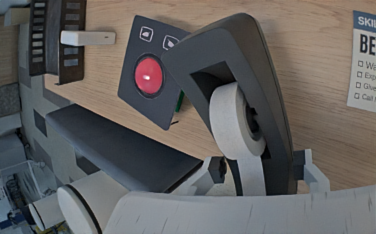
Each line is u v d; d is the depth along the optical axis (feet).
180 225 0.423
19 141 12.017
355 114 0.602
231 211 0.408
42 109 8.936
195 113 1.000
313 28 0.631
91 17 1.327
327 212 0.312
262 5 0.717
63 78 1.352
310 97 0.695
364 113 0.580
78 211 2.703
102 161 1.213
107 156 1.242
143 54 0.916
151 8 1.017
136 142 1.396
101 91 1.397
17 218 15.755
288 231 0.322
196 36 0.403
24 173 16.882
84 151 1.311
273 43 0.732
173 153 1.312
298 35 0.670
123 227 0.465
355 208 0.286
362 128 0.592
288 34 0.691
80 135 1.423
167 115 0.910
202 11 0.866
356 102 0.587
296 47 0.686
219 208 0.424
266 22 0.727
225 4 0.801
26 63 9.726
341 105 0.630
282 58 0.726
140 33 0.904
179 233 0.408
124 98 1.049
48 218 6.540
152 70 0.874
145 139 1.434
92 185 3.117
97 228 2.748
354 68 0.569
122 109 1.300
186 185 0.546
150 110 0.961
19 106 11.584
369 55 0.523
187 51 0.434
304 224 0.318
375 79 0.527
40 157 10.996
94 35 1.082
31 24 1.653
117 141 1.392
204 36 0.397
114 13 1.183
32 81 9.350
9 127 11.873
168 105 0.895
